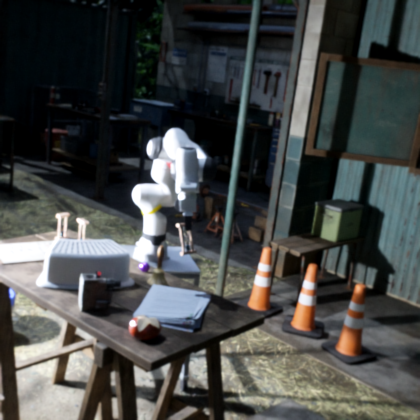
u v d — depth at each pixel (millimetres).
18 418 2417
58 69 9800
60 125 10123
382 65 4363
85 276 2020
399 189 4678
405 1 4494
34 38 9389
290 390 3217
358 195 4928
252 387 3201
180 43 9834
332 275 5149
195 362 3394
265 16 8239
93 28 10091
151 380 3145
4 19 8039
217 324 2036
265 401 3082
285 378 3337
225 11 8802
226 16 9052
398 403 3217
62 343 2899
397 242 4733
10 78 9243
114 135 10360
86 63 10148
